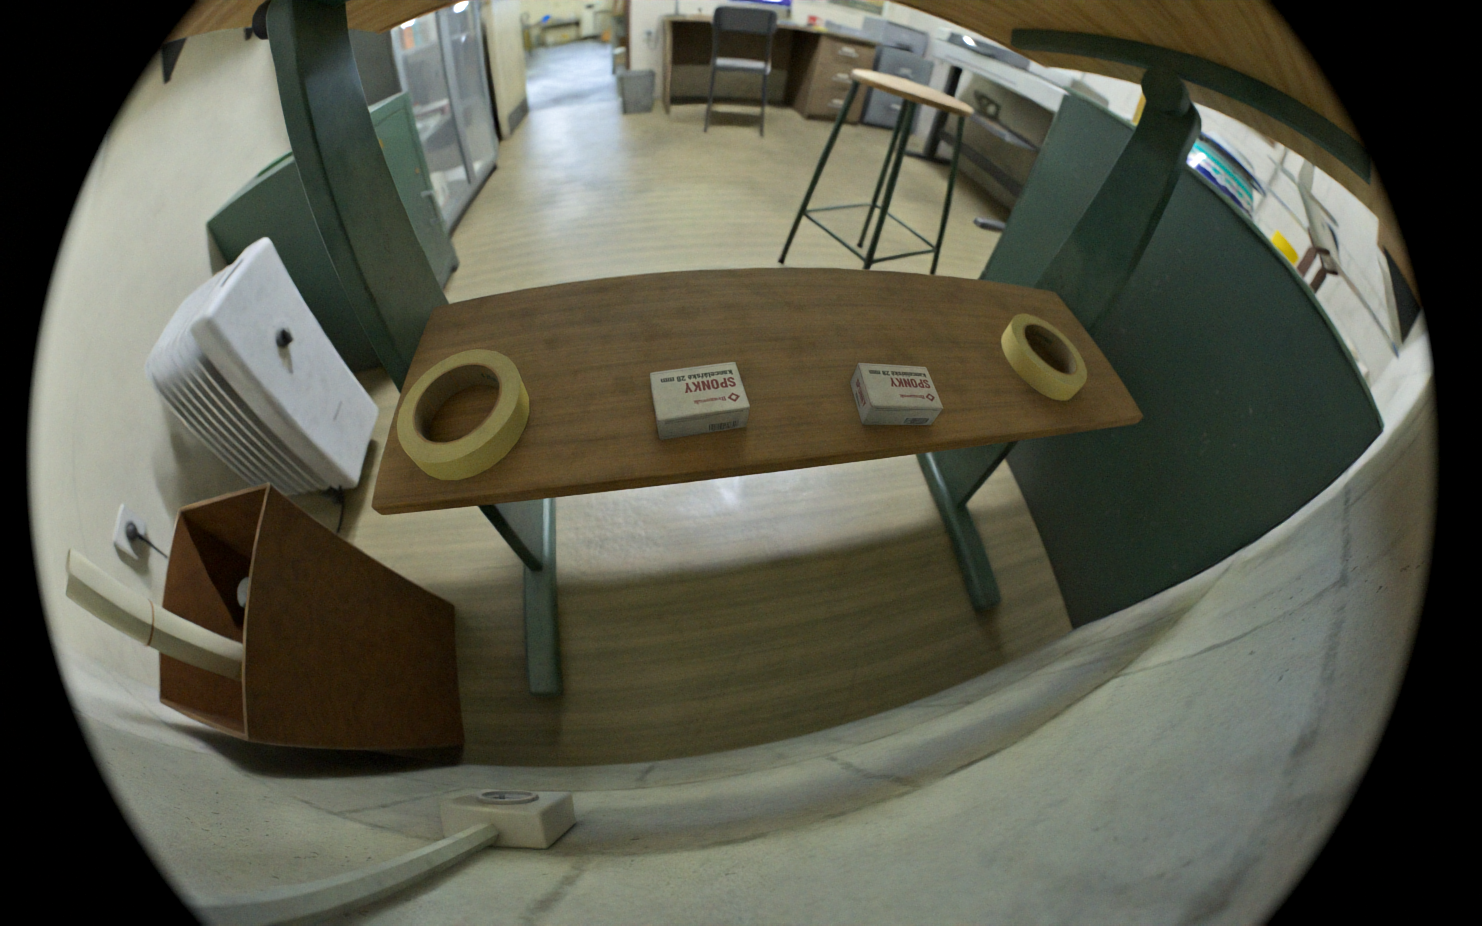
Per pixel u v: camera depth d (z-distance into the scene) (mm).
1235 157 233
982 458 762
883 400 314
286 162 437
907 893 98
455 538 780
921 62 2126
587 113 2407
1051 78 1049
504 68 1725
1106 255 401
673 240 1388
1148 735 121
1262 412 305
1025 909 58
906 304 425
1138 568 592
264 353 430
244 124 347
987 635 762
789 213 1572
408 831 172
